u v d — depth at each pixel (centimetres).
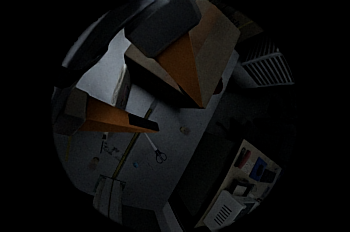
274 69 83.8
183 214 81.2
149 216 132.2
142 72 30.4
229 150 80.1
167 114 50.1
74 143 37.0
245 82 121.5
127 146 44.9
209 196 73.1
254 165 81.2
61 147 34.9
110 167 42.7
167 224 60.7
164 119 49.8
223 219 55.6
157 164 50.3
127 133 44.4
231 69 62.7
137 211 125.4
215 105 60.1
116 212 27.6
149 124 9.0
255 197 91.8
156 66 27.0
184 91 6.1
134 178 46.8
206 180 82.9
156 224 137.3
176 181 55.0
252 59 90.1
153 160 49.5
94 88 38.4
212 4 31.7
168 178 53.1
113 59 39.9
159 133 49.5
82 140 38.1
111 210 27.3
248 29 56.9
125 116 7.4
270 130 114.9
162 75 27.8
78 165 37.8
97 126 5.8
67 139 35.9
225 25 34.3
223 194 65.9
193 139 56.5
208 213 66.0
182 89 5.9
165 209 74.5
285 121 86.8
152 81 33.6
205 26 31.3
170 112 50.6
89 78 37.4
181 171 55.5
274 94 219.9
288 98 229.9
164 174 52.1
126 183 45.6
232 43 36.0
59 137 34.5
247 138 119.8
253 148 78.0
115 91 26.8
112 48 39.3
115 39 39.3
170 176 53.4
